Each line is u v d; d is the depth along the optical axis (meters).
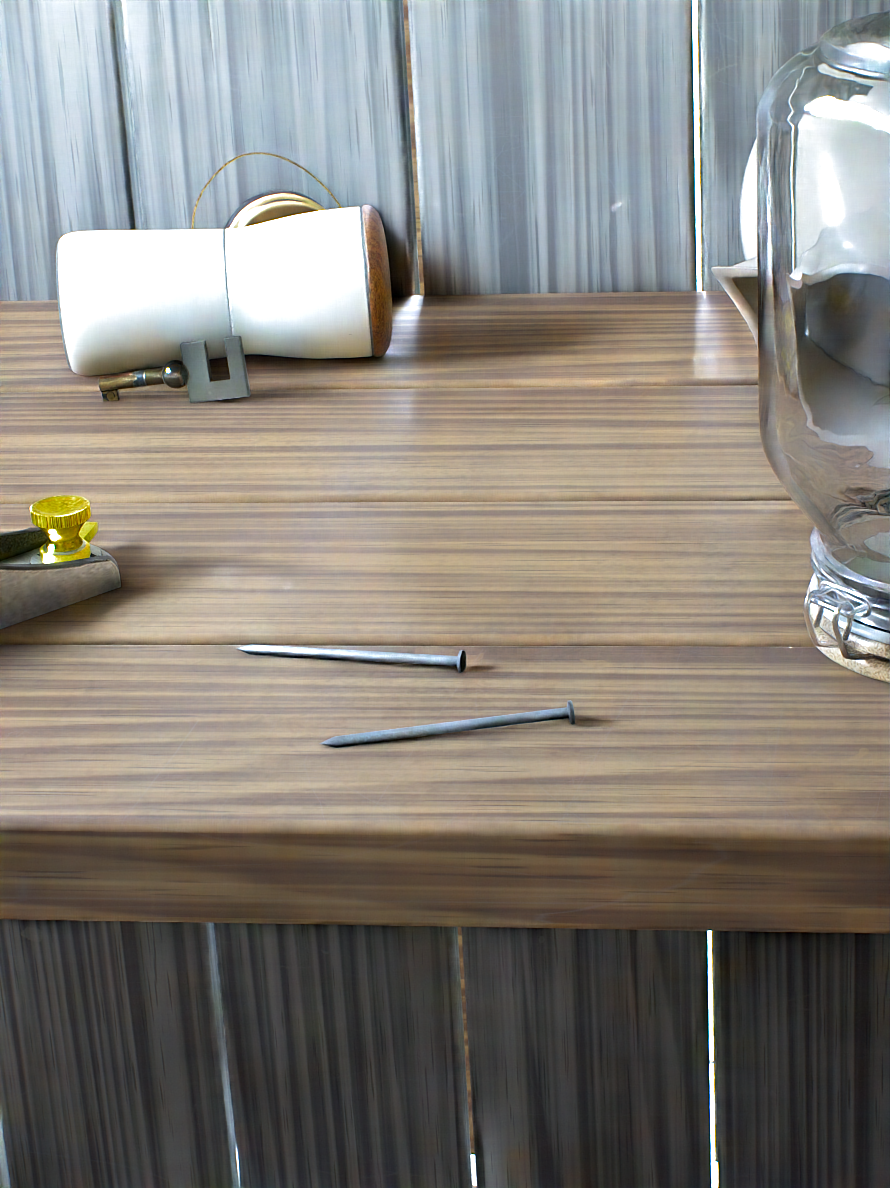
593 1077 1.437
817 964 1.392
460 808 0.799
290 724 0.856
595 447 1.070
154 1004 1.450
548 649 0.898
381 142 1.243
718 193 1.235
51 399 1.158
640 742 0.832
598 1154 1.456
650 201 1.240
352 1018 1.438
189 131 1.252
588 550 0.974
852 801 0.790
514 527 0.998
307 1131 1.471
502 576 0.957
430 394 1.139
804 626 0.904
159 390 1.168
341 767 0.827
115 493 1.051
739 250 1.244
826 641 0.867
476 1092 1.449
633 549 0.973
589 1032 1.425
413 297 1.265
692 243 1.247
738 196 1.234
